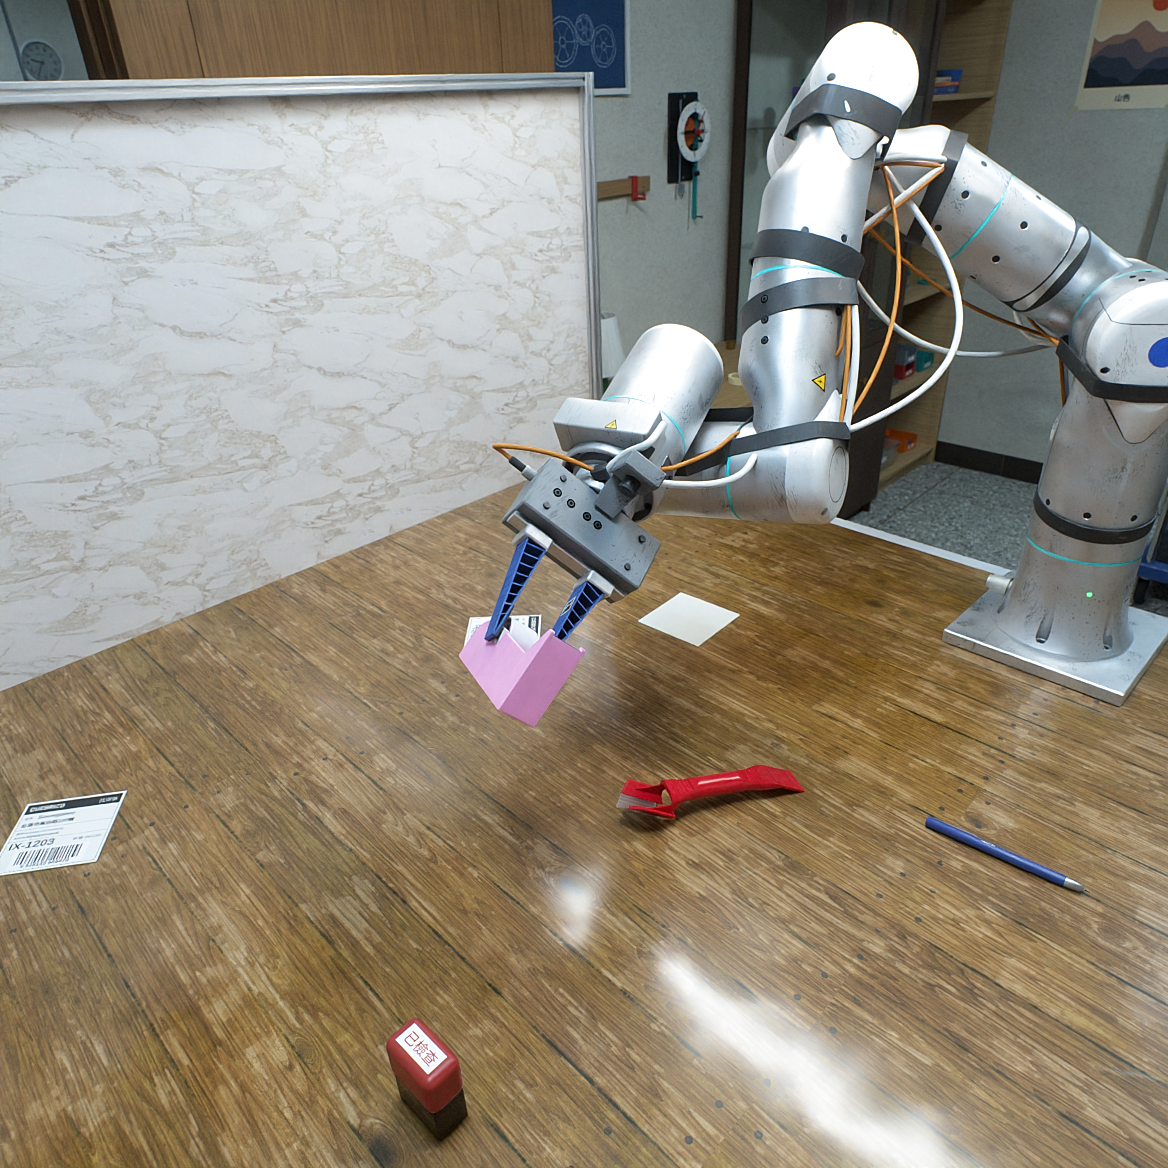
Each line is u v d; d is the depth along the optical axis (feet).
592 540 2.406
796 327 2.666
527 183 4.628
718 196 8.760
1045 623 3.389
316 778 3.019
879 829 2.699
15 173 3.048
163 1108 2.029
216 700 3.452
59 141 3.108
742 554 4.360
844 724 3.155
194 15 4.656
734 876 2.561
